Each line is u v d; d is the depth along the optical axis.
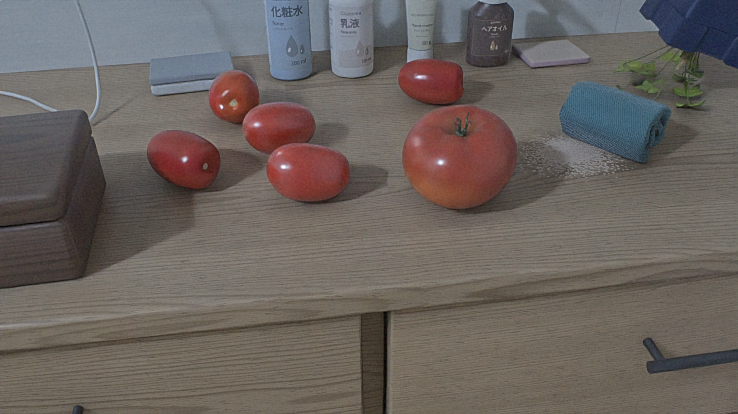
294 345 0.480
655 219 0.510
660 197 0.535
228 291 0.447
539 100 0.688
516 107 0.675
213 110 0.628
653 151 0.597
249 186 0.556
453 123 0.507
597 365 0.544
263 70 0.763
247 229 0.505
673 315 0.523
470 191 0.481
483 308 0.487
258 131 0.564
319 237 0.496
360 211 0.523
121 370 0.470
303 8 0.697
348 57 0.723
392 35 0.819
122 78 0.750
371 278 0.456
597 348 0.532
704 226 0.501
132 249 0.486
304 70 0.733
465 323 0.493
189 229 0.506
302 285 0.451
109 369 0.468
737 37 0.605
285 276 0.459
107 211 0.528
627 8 0.842
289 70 0.726
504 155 0.484
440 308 0.480
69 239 0.440
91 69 0.774
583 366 0.542
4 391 0.466
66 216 0.437
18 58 0.767
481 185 0.480
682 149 0.600
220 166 0.584
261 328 0.466
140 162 0.592
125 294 0.445
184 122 0.656
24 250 0.435
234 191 0.550
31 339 0.429
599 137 0.579
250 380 0.494
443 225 0.507
